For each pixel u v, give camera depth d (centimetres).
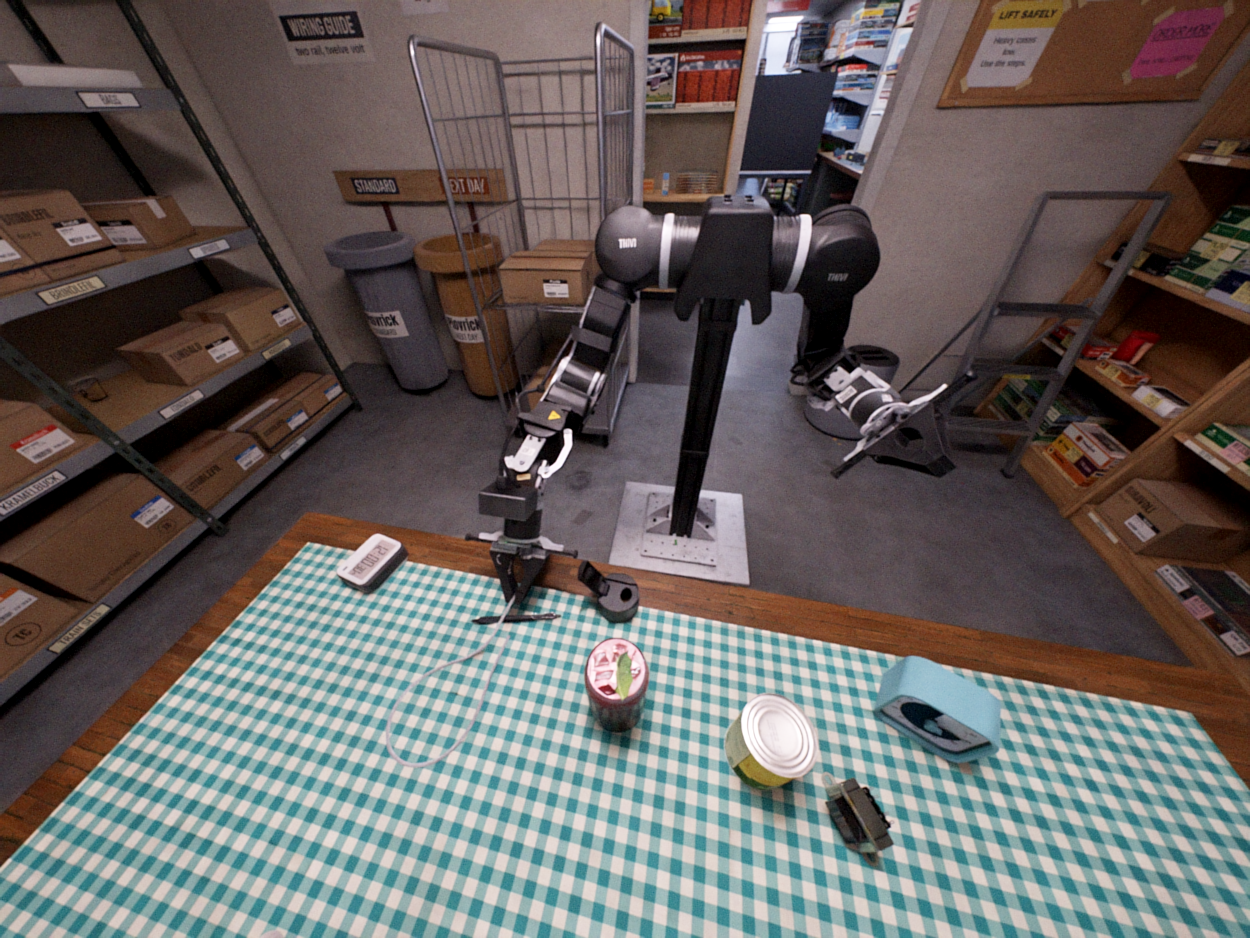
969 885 38.9
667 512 105.5
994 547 157.0
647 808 43.8
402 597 63.6
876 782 44.9
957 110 147.9
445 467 200.6
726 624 58.9
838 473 51.4
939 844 41.1
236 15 165.6
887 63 443.8
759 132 429.7
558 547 57.3
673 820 43.0
